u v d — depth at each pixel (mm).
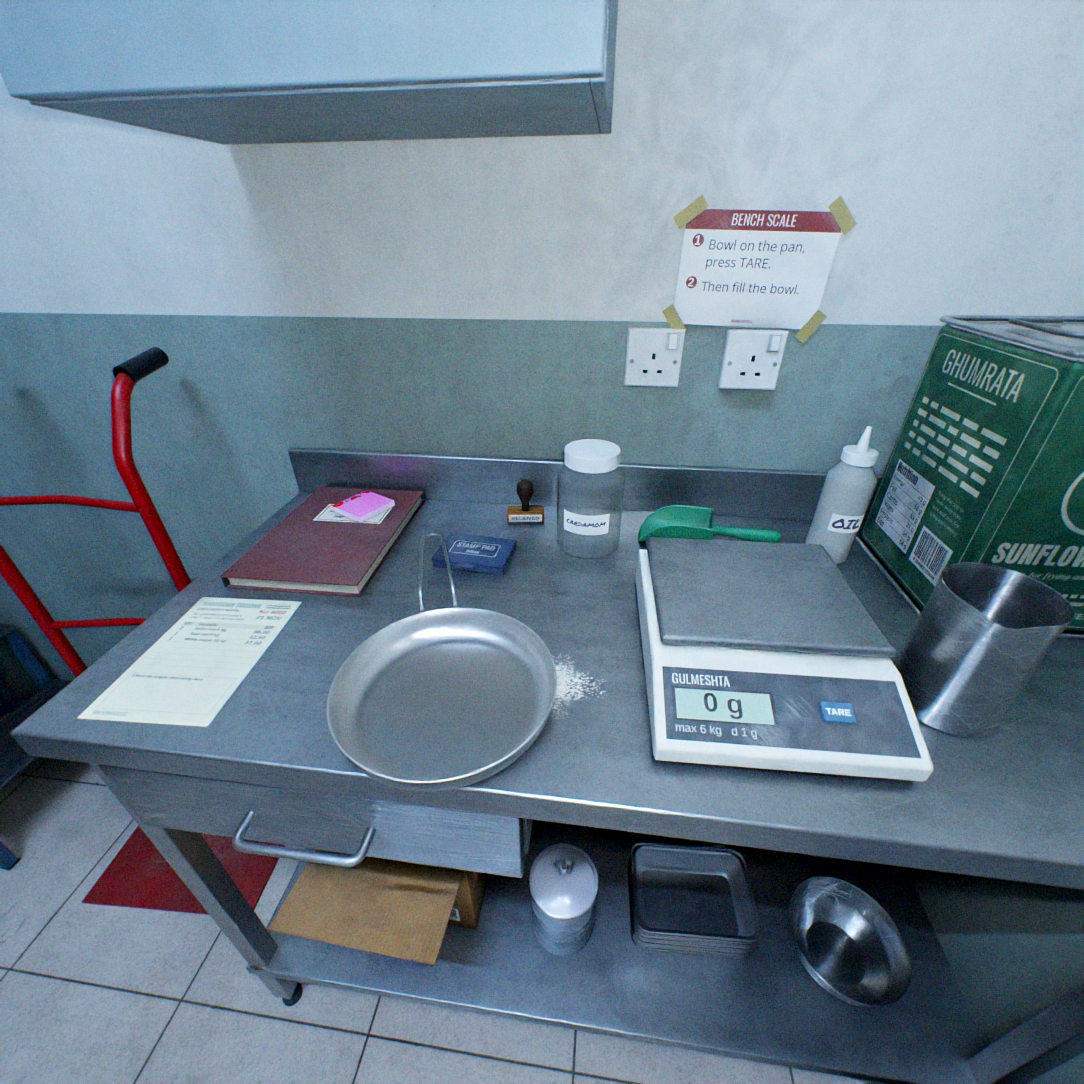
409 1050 960
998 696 483
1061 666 599
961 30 584
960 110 619
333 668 603
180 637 651
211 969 1067
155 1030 986
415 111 531
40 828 1320
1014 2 567
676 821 456
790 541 840
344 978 894
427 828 528
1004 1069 733
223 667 605
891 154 649
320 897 793
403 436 949
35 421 1038
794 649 514
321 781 498
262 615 686
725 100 642
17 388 1002
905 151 645
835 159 658
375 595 723
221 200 777
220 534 1135
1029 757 497
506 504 959
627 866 1047
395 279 805
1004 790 468
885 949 901
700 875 967
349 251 792
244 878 1210
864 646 508
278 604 705
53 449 1070
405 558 804
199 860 728
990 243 683
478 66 418
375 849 568
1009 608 519
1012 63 592
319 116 552
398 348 862
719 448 882
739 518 907
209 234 805
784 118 644
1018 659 459
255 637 650
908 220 682
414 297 815
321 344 876
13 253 862
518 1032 980
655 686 511
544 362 843
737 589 589
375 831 543
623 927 956
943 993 871
